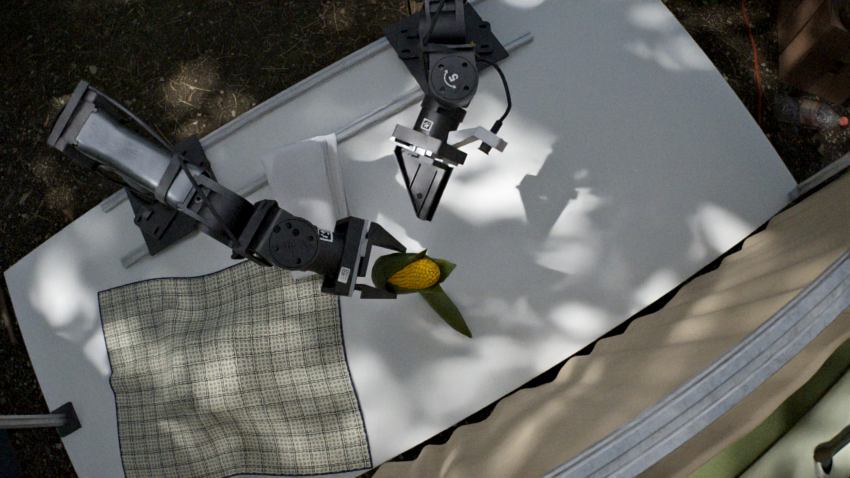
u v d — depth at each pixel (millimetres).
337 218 1018
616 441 228
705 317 534
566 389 737
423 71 735
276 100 1135
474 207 1075
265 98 1971
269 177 947
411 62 1126
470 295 1037
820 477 436
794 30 1748
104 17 2131
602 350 915
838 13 1461
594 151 1085
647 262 1028
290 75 1986
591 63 1130
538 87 1125
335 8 2041
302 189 973
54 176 1972
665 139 1082
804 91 1848
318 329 1038
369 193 1095
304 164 962
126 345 1054
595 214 1056
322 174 971
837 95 1771
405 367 1015
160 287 1077
